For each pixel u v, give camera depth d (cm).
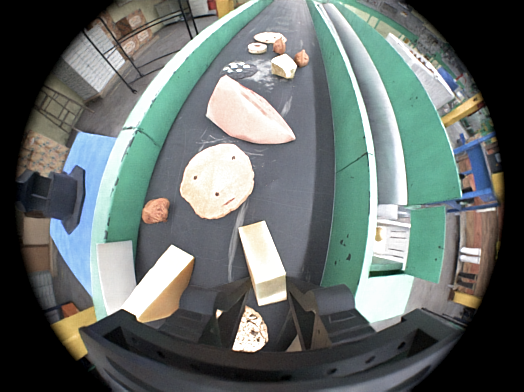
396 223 56.3
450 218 102.4
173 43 163.4
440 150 15.3
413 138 23.1
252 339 13.4
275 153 19.8
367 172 12.2
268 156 19.7
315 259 17.1
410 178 24.9
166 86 16.2
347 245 13.7
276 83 22.8
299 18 35.7
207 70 24.0
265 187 18.8
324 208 18.4
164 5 129.7
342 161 18.0
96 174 20.9
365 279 10.1
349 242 13.5
